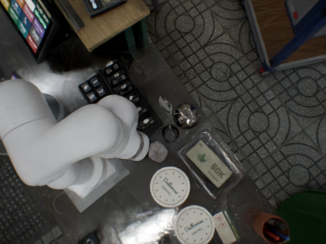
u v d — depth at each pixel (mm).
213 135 902
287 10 1473
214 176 887
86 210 870
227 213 873
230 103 1876
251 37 1956
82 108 448
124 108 567
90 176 785
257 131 1846
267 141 1836
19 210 1737
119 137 488
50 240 1718
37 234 1715
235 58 1929
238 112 1866
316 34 1397
